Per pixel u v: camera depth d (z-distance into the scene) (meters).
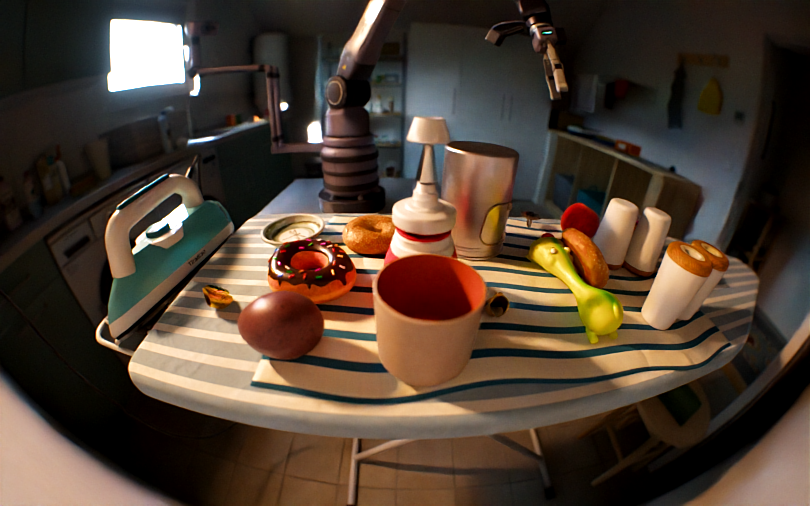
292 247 0.303
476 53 2.241
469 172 0.310
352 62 0.572
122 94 1.025
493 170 0.303
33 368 0.313
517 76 2.341
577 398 0.191
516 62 2.263
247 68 0.601
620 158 1.632
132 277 0.245
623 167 1.717
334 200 0.758
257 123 2.083
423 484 0.753
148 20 0.956
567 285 0.298
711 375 0.959
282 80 2.464
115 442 0.598
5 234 0.342
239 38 2.041
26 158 0.434
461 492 0.724
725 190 1.041
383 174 3.336
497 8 2.146
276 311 0.193
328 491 0.706
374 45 0.553
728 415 0.404
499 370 0.219
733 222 1.038
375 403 0.192
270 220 0.457
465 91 2.456
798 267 0.861
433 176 0.226
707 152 1.146
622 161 1.692
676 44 1.133
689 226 1.382
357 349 0.236
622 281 0.331
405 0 0.472
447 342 0.170
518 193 3.035
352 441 0.883
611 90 1.990
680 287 0.209
